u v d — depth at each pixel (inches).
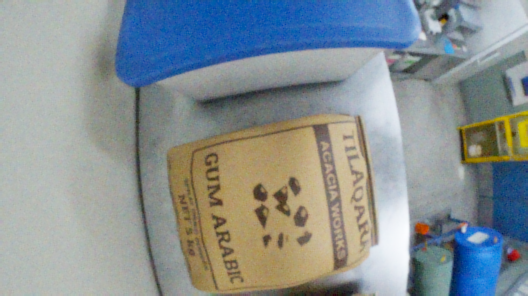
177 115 13.70
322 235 8.99
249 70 9.69
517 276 39.06
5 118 3.22
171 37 6.58
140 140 13.62
